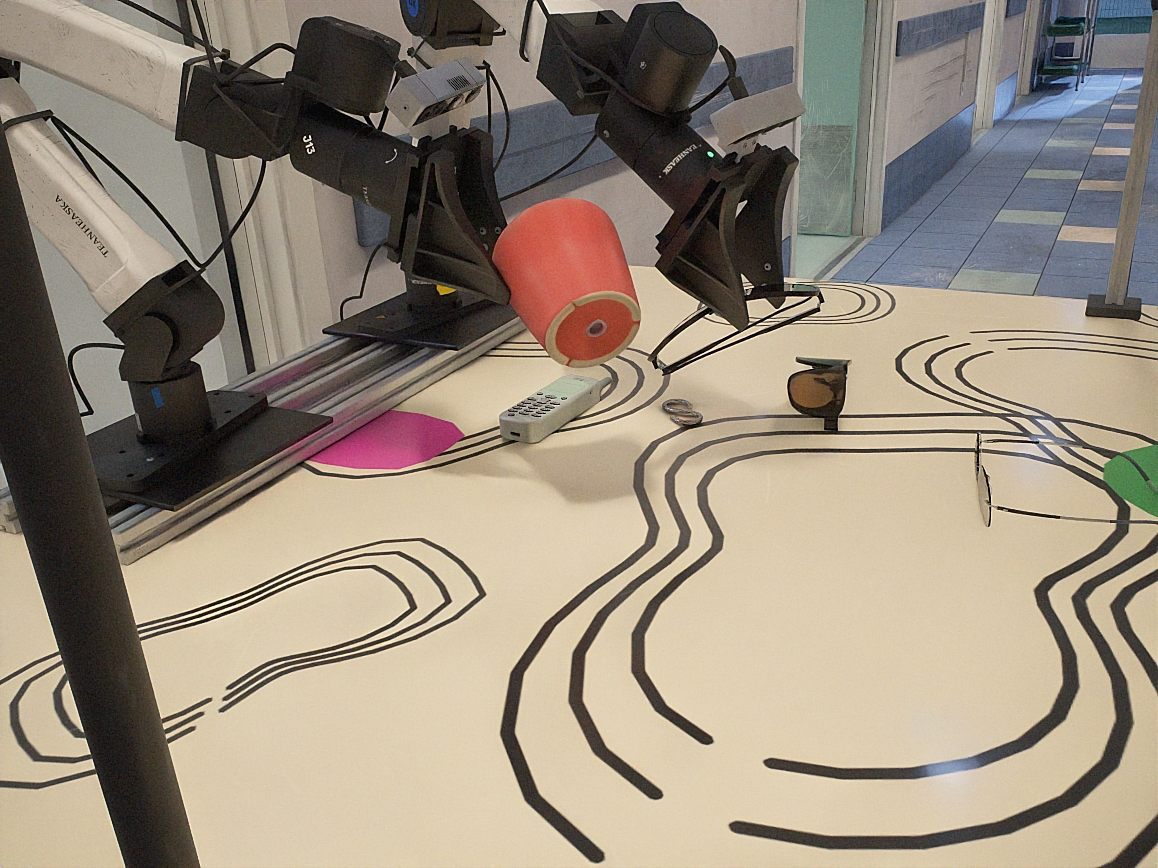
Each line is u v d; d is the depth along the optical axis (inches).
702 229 31.07
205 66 30.31
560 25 32.69
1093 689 23.84
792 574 29.07
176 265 34.62
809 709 23.67
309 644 27.05
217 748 23.43
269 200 54.87
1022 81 377.84
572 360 30.59
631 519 32.54
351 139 30.57
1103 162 244.55
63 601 9.33
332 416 38.93
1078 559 29.06
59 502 8.97
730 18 108.13
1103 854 19.42
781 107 29.93
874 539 30.65
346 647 26.84
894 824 20.35
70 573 9.23
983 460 35.21
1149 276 154.70
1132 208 47.25
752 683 24.65
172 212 55.88
